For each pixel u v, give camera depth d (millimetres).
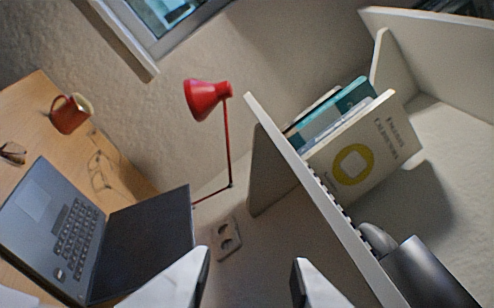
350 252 398
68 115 965
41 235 644
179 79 1219
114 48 1140
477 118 765
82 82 1163
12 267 550
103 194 981
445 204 667
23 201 656
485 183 637
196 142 1319
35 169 754
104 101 1202
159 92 1224
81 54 1127
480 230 578
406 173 793
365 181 781
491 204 598
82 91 1174
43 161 799
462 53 653
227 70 1236
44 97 1020
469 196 642
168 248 697
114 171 1132
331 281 710
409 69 936
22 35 1064
